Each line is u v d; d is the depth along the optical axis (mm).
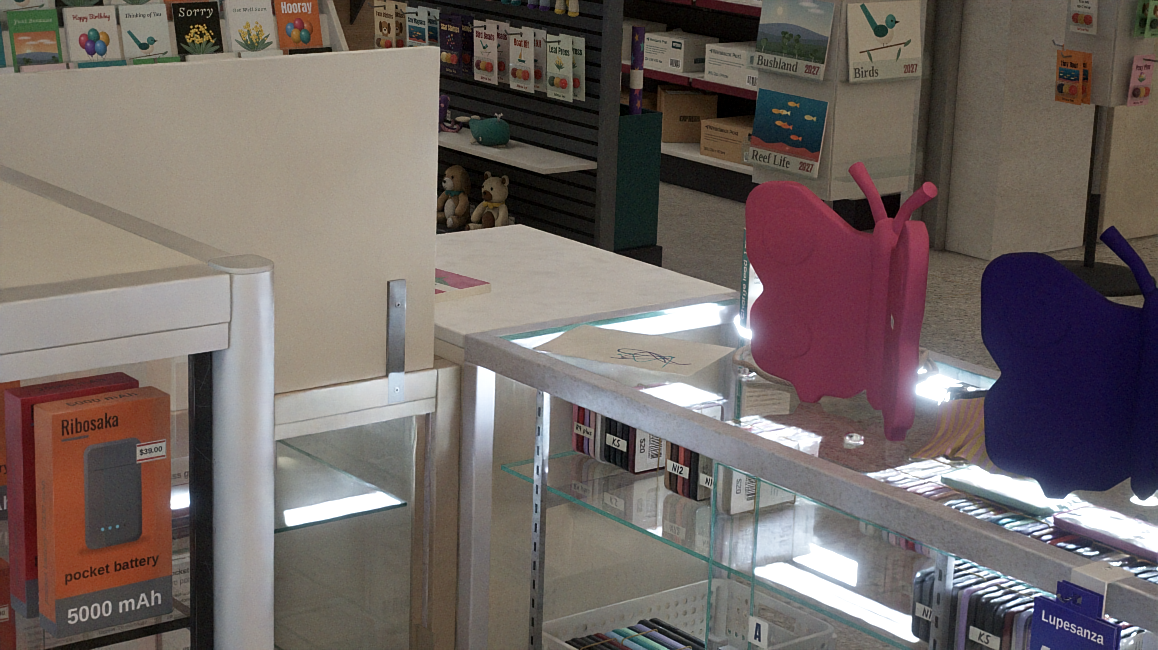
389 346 2763
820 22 6623
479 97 7671
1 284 1472
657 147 7344
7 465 1607
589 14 7144
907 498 2265
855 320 2535
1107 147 8225
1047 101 7948
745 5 8656
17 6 5247
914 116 8145
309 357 2702
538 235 3407
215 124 2554
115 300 1466
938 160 8067
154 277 1497
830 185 6707
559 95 7177
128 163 2497
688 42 9085
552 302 3004
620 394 2595
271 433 1562
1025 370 2247
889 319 2465
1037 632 2096
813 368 2572
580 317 2931
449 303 2978
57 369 1452
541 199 7467
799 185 2544
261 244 2626
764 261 2573
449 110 7821
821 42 6619
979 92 7886
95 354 1466
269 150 2605
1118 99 7424
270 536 1579
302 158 2635
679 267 7673
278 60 2586
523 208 7552
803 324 2564
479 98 7670
